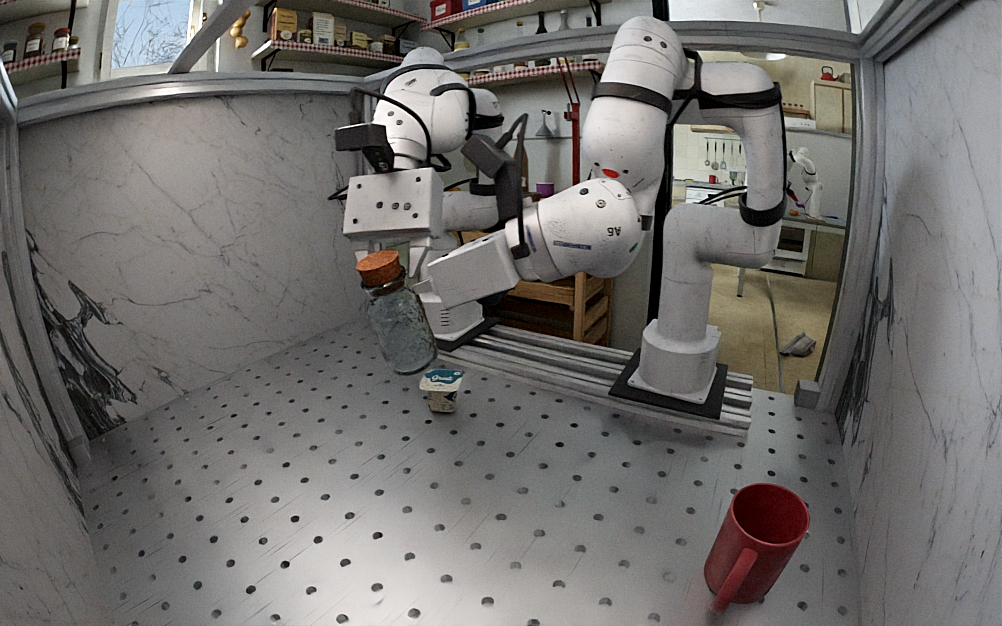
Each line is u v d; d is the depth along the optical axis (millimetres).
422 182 447
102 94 375
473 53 708
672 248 555
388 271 425
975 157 174
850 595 246
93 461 397
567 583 340
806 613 248
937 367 239
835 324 537
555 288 1649
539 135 1886
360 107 907
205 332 673
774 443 506
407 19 1949
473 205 769
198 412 586
